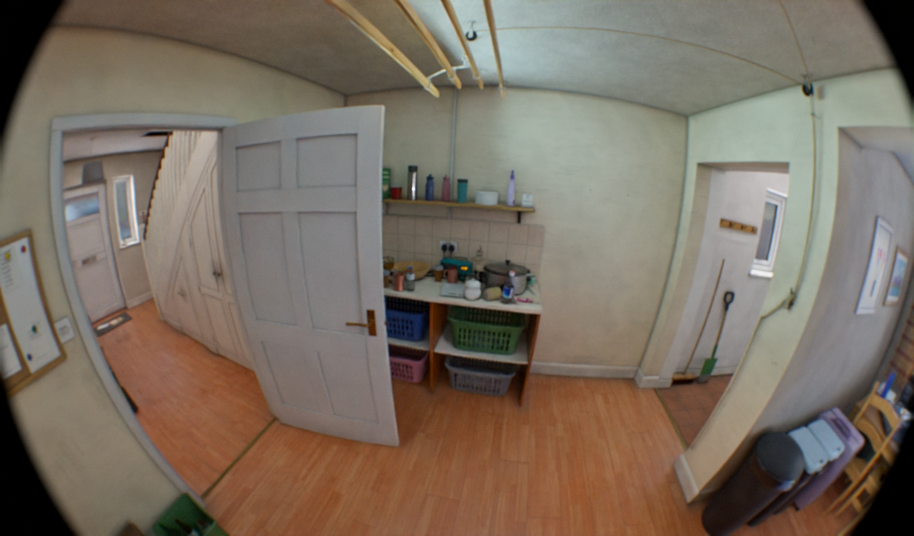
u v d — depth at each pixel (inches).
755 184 63.79
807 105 19.54
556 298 89.55
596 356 92.61
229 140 41.98
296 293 51.18
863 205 15.05
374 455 60.30
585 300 87.90
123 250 89.21
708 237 68.19
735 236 70.74
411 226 91.50
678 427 64.16
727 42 22.89
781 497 18.60
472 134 80.38
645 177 73.75
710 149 55.71
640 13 26.21
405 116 82.13
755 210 66.16
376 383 57.13
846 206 16.50
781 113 27.23
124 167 81.51
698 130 60.31
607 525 39.55
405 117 82.23
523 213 84.23
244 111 45.79
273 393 59.92
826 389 25.13
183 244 73.29
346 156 44.34
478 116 78.51
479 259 76.26
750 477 24.79
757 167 42.40
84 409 11.45
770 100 29.39
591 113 71.97
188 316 85.00
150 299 110.31
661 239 77.61
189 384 64.84
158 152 105.05
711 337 81.82
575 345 92.88
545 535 39.93
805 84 17.07
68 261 12.71
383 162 87.54
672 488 44.17
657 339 81.34
